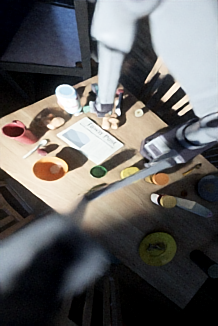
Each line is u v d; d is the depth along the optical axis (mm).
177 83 651
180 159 393
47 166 498
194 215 601
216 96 207
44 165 489
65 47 694
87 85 597
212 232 605
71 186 512
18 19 666
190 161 644
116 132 589
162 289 519
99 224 510
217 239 605
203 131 310
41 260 56
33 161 499
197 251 558
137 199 558
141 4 121
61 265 57
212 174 659
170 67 181
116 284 646
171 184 603
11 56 627
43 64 653
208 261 494
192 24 130
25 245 70
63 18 721
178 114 796
